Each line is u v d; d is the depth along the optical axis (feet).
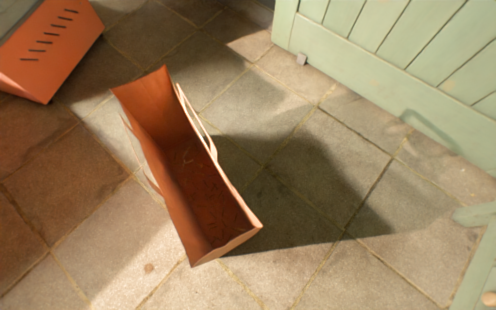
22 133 3.073
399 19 2.240
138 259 2.473
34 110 3.209
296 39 3.216
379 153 2.892
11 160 2.927
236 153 2.921
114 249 2.514
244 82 3.337
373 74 2.805
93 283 2.393
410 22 2.194
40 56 2.871
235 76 3.380
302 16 2.900
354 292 2.329
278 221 2.600
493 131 2.356
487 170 2.700
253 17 3.836
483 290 1.708
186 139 2.952
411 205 2.646
